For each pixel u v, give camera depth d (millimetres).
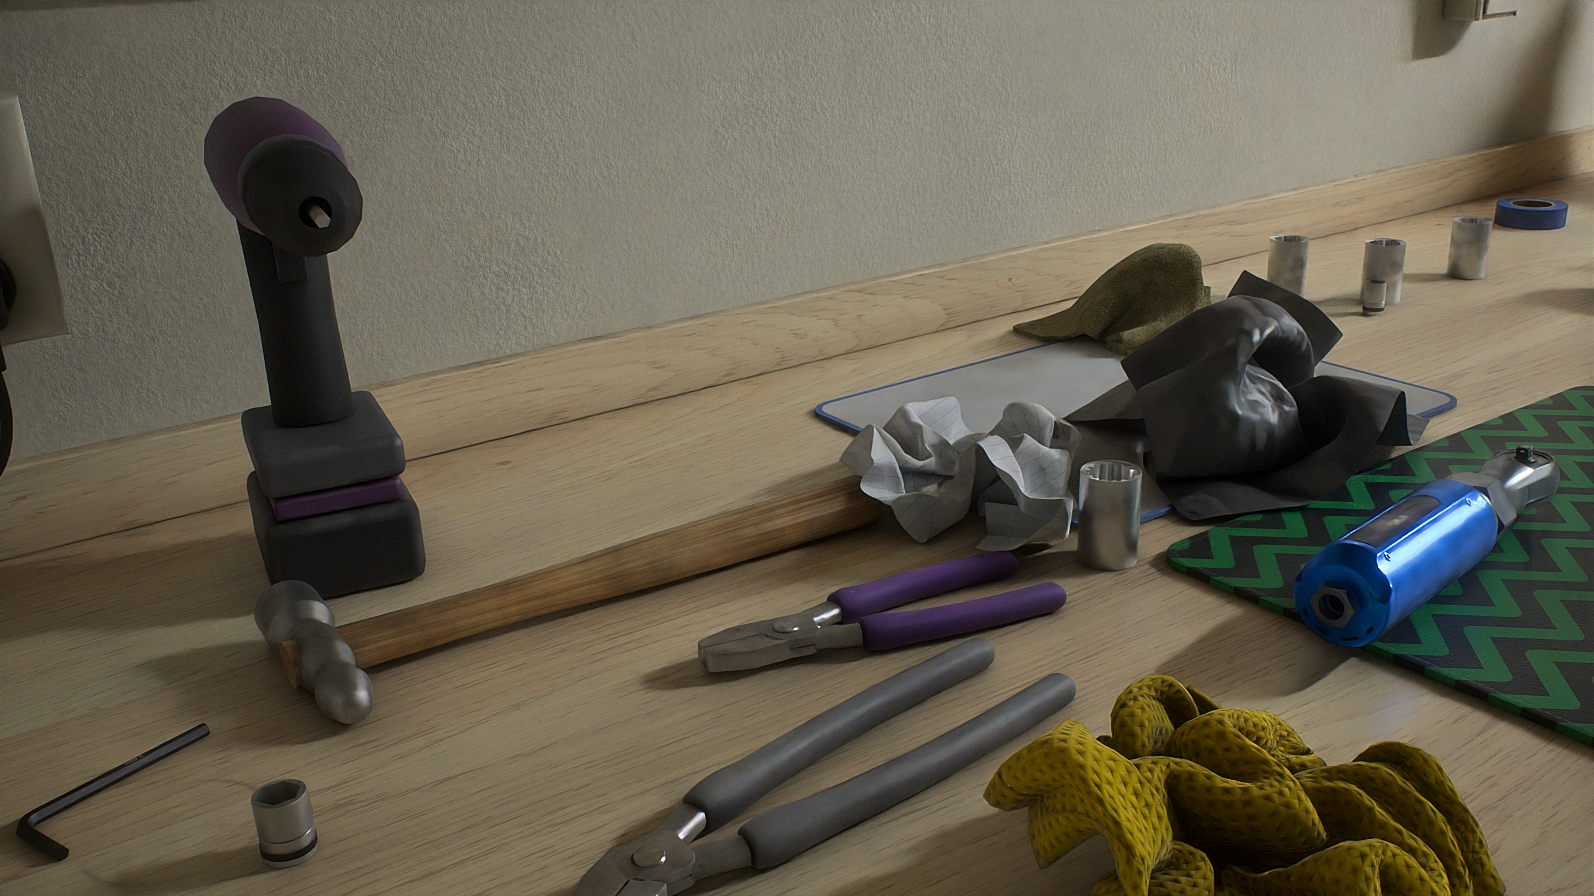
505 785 555
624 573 690
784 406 964
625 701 611
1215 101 1249
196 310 807
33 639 684
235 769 573
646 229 958
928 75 1060
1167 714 535
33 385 769
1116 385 969
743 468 860
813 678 624
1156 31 1184
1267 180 1319
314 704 618
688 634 666
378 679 637
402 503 714
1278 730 528
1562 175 1590
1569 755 549
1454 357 1011
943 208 1103
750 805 531
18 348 760
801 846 502
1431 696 592
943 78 1069
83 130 749
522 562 746
